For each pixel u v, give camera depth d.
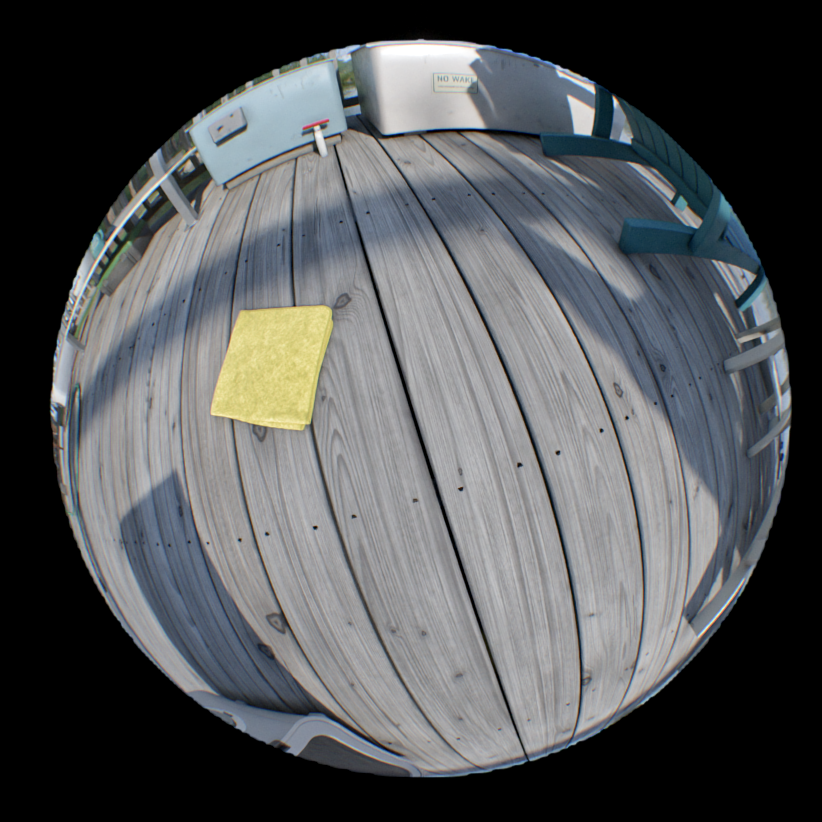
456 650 0.288
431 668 0.280
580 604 0.294
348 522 0.343
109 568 0.275
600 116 0.289
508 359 0.389
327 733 0.168
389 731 0.227
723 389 0.359
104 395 0.428
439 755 0.180
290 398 0.378
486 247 0.444
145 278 0.535
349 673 0.278
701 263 0.464
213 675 0.236
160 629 0.255
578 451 0.353
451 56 0.192
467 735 0.215
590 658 0.258
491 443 0.361
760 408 0.319
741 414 0.339
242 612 0.303
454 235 0.454
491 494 0.345
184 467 0.372
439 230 0.461
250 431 0.378
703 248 0.282
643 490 0.330
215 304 0.447
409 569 0.325
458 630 0.298
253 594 0.314
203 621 0.288
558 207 0.481
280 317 0.413
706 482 0.317
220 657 0.264
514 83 0.318
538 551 0.322
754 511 0.252
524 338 0.396
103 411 0.414
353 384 0.388
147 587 0.293
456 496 0.347
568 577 0.322
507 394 0.376
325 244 0.462
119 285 0.586
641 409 0.362
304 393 0.378
